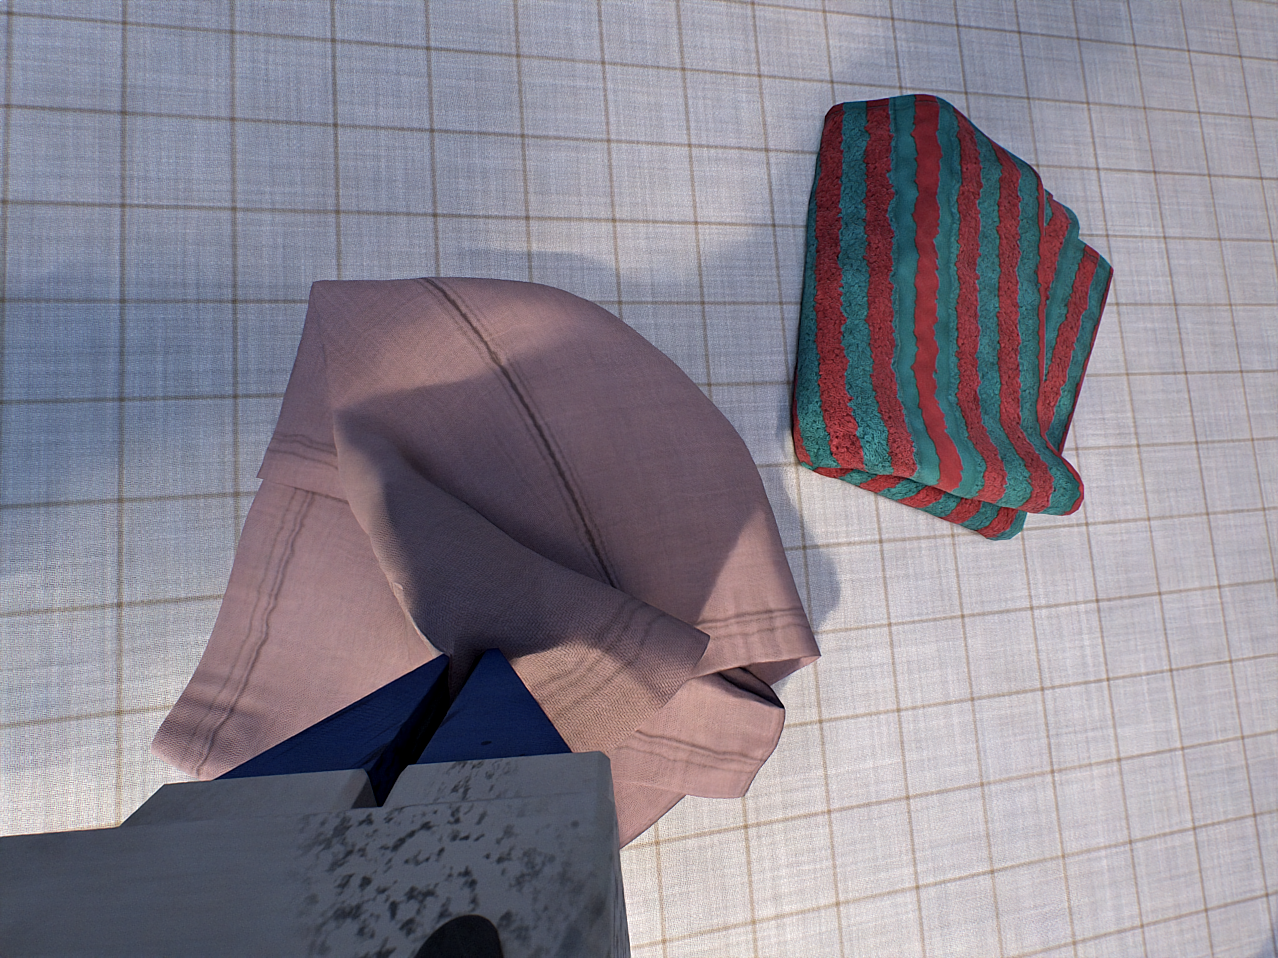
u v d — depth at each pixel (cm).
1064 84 30.9
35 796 19.5
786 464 25.8
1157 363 30.2
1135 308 30.3
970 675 26.4
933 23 29.7
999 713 26.5
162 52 22.6
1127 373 29.8
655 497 21.3
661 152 26.1
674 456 21.8
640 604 11.9
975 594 26.9
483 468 20.2
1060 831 26.5
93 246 21.5
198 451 21.5
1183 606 29.0
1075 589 27.9
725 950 23.2
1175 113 32.1
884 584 26.1
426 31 24.7
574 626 10.2
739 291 26.2
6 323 20.7
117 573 20.6
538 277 24.5
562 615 10.2
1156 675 28.3
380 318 20.6
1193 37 33.0
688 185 26.2
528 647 10.0
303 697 21.0
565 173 25.2
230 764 19.6
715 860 23.5
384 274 23.3
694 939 23.0
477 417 20.7
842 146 25.9
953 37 29.8
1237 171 32.6
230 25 23.2
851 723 25.1
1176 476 29.7
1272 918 28.1
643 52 26.5
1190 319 30.9
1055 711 27.0
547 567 11.6
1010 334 24.9
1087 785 27.0
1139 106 31.7
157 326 21.6
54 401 20.8
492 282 21.6
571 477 20.4
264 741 20.2
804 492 25.8
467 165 24.4
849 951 24.1
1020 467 23.1
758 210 26.8
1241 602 29.7
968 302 24.6
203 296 22.0
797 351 26.4
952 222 24.9
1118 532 28.7
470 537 11.6
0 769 19.4
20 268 21.0
